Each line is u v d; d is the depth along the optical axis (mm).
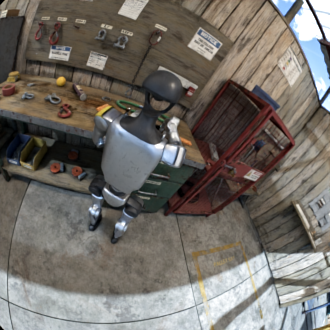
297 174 1770
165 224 1502
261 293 1267
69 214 1006
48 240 739
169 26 692
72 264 743
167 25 684
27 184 870
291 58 887
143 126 397
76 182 1036
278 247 1708
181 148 460
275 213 1980
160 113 424
